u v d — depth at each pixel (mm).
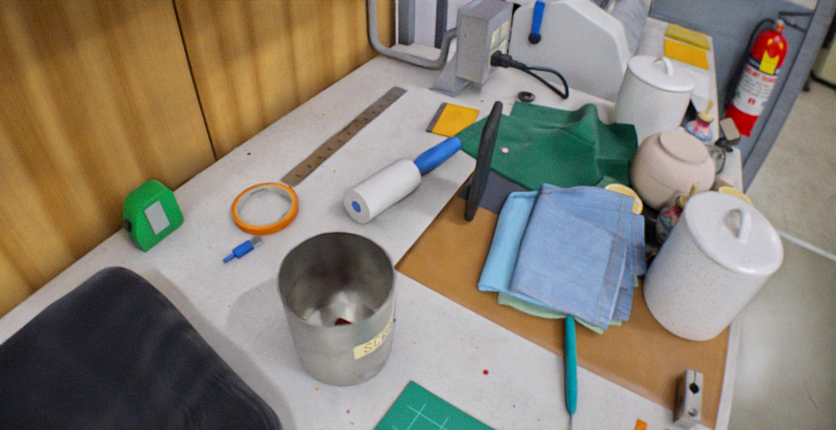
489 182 621
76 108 491
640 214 549
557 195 535
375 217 581
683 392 339
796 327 1171
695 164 490
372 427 369
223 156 730
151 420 328
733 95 1284
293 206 588
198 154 684
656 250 498
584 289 442
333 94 837
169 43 568
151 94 575
